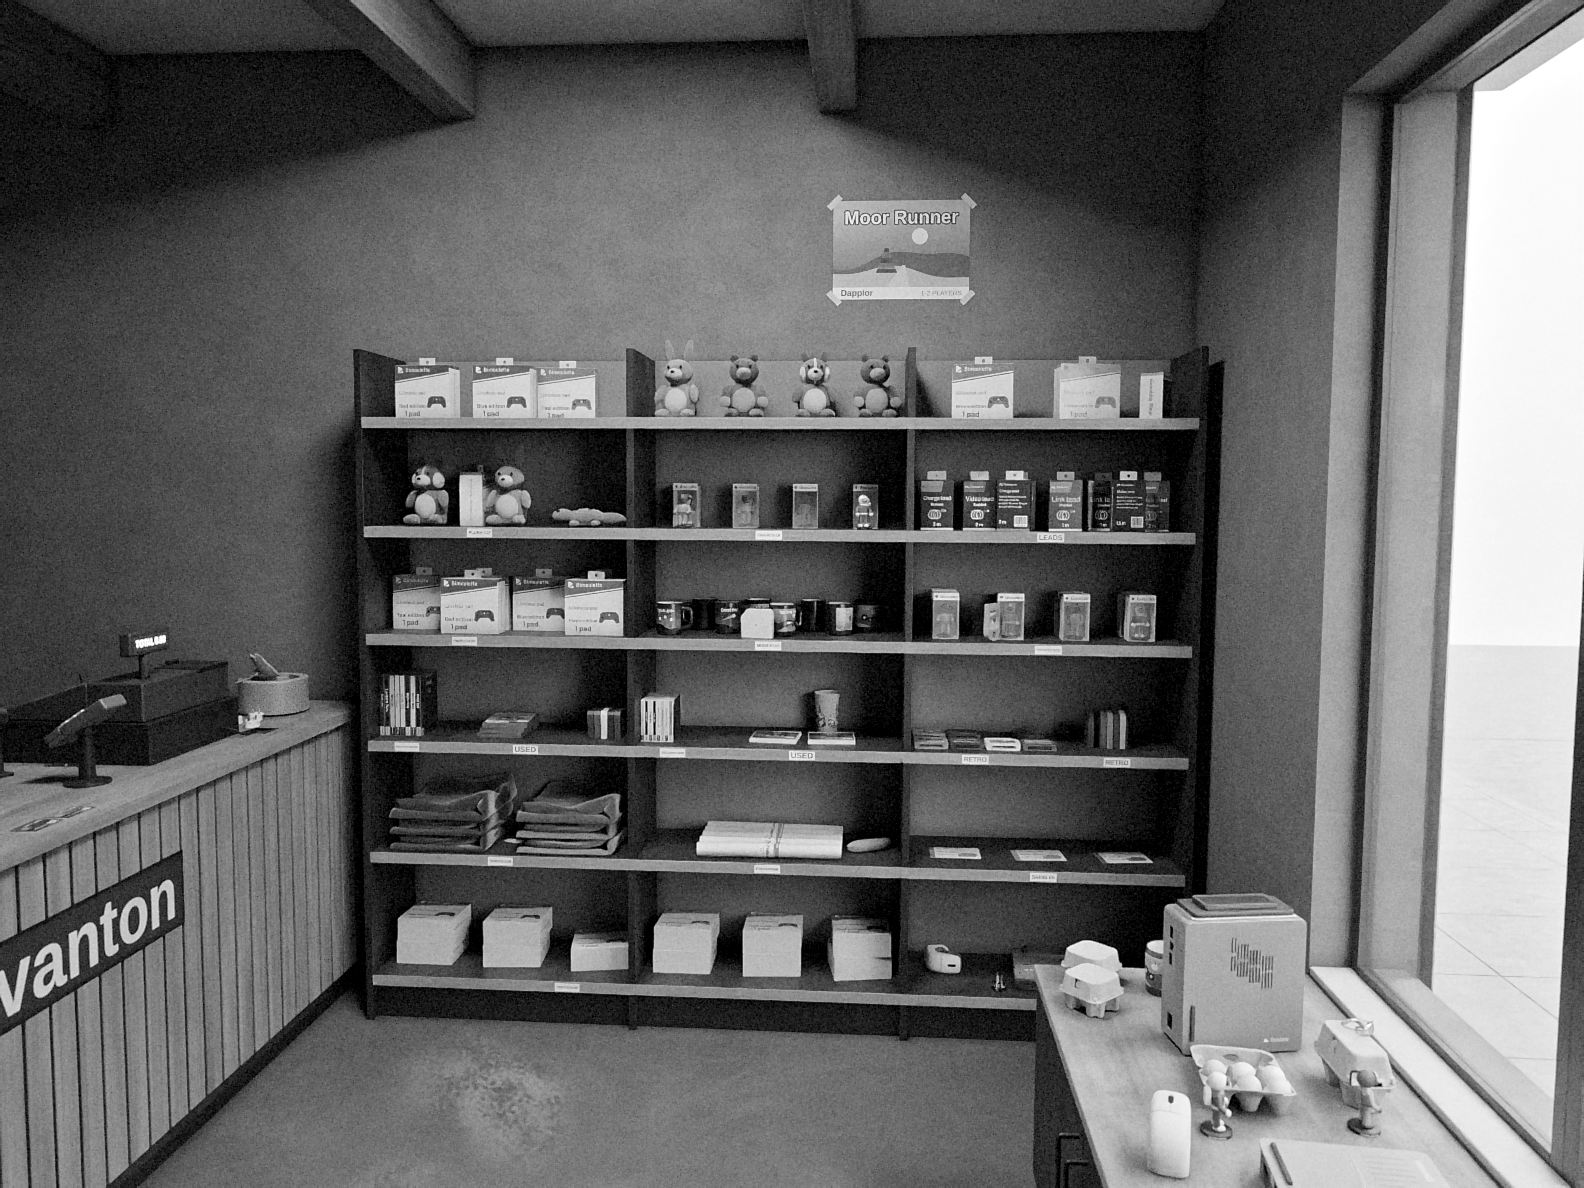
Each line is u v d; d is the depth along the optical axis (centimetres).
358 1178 273.9
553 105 367.1
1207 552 342.2
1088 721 345.1
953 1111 305.3
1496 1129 192.6
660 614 350.4
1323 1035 211.6
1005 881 372.9
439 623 362.7
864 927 358.9
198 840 287.1
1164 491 340.7
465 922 373.4
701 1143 289.5
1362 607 252.9
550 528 341.6
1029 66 355.7
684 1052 336.6
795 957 355.7
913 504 333.0
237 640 387.3
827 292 365.0
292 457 381.5
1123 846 363.0
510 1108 305.4
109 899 252.8
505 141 369.0
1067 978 240.7
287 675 364.8
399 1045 339.8
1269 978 221.1
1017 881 372.6
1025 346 361.7
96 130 378.5
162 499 385.7
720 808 378.0
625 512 373.4
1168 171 354.9
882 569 368.7
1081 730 367.7
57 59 352.2
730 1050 338.0
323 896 351.9
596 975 356.0
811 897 377.9
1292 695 271.5
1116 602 364.0
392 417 364.9
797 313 366.1
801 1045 341.3
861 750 341.1
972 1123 299.5
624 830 364.1
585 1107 306.2
